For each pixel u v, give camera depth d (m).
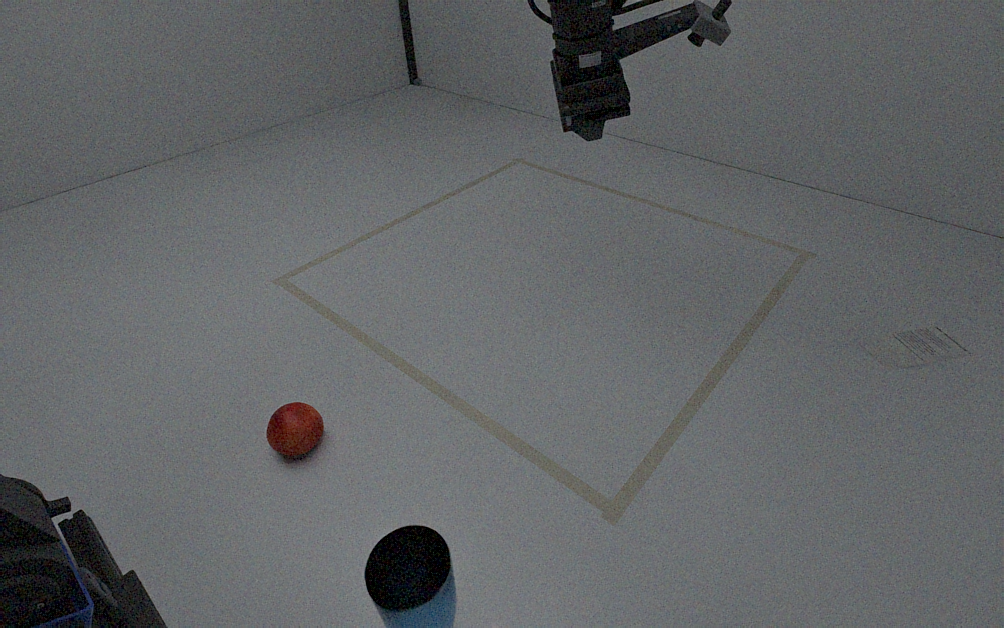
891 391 0.614
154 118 1.146
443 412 0.603
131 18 1.048
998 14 0.745
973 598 0.436
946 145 0.856
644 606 0.437
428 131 1.303
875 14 0.833
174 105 1.165
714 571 0.458
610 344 0.686
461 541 0.483
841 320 0.714
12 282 0.826
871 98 0.890
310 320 0.737
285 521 0.502
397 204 1.004
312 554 0.477
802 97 0.957
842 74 0.900
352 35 1.416
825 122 0.953
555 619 0.430
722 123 1.075
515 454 0.556
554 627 0.426
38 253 0.892
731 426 0.579
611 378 0.639
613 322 0.721
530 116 1.372
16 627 0.279
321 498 0.521
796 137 0.997
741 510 0.502
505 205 0.992
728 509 0.503
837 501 0.507
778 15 0.919
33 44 0.957
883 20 0.830
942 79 0.819
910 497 0.508
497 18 1.311
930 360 0.651
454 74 1.503
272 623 0.432
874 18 0.836
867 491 0.514
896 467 0.535
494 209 0.980
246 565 0.470
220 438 0.581
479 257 0.854
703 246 0.866
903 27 0.819
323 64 1.387
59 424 0.601
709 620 0.427
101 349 0.699
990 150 0.823
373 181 1.085
